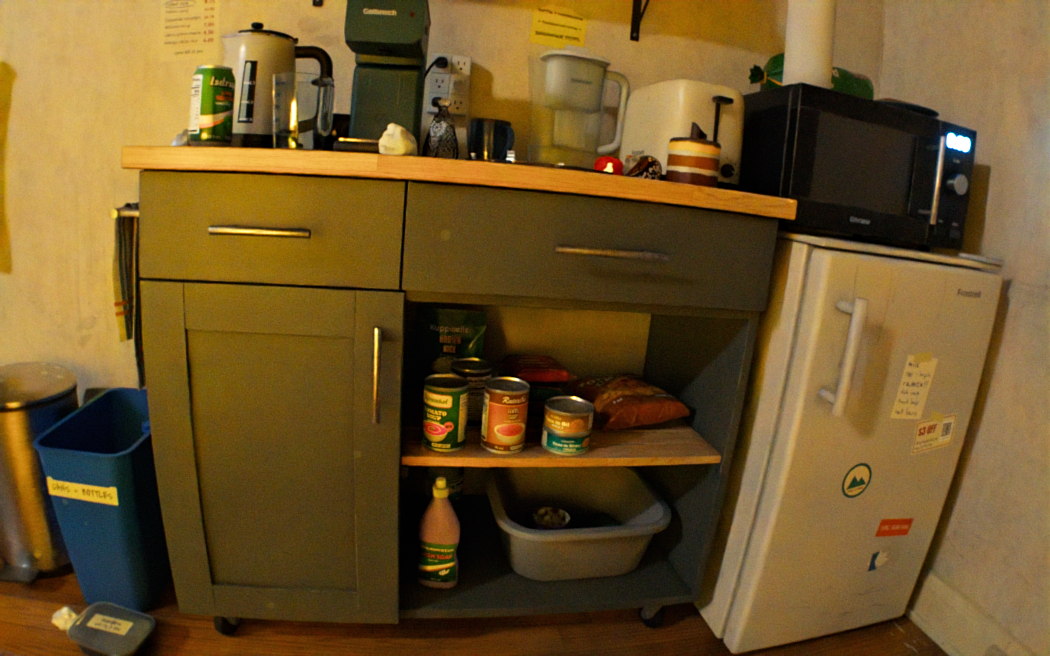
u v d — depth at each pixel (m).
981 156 1.121
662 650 1.115
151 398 0.815
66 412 1.060
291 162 0.764
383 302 0.847
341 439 0.891
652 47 1.322
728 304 0.945
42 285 1.189
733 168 1.006
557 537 1.055
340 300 0.836
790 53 1.015
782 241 1.000
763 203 0.898
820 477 0.982
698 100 0.978
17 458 0.968
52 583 1.026
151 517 1.045
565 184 0.838
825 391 0.922
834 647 1.115
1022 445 0.998
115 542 0.961
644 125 1.083
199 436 0.849
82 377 1.256
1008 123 1.041
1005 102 1.043
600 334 1.396
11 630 0.866
